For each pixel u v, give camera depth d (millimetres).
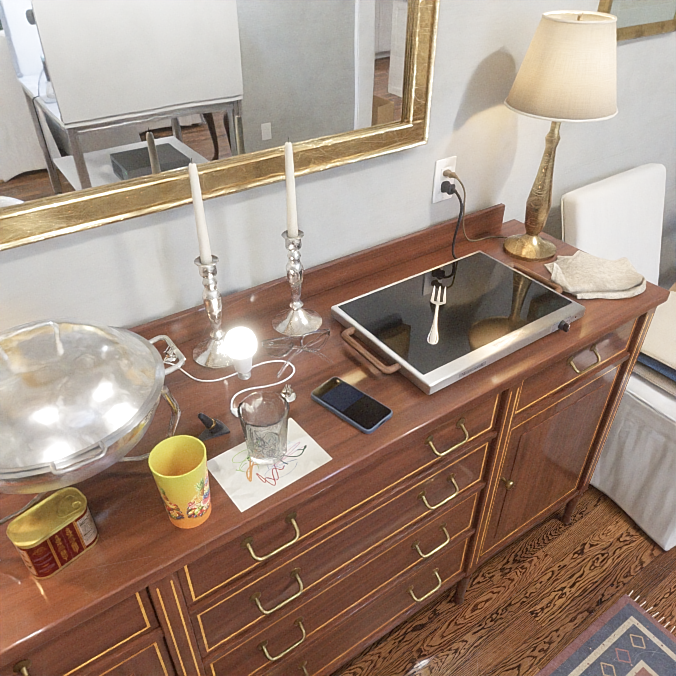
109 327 908
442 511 1347
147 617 926
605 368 1489
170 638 969
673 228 2502
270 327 1322
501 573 1838
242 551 987
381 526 1229
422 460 1191
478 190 1651
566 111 1288
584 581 1818
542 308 1321
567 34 1240
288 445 1037
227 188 1159
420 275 1435
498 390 1180
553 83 1279
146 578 842
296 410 1108
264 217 1284
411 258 1566
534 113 1317
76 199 1008
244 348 1110
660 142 2093
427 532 1375
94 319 1171
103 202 1039
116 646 916
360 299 1348
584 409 1558
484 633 1688
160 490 854
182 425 1076
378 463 1099
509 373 1196
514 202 1774
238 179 1170
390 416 1088
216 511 925
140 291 1199
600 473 2027
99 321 1180
